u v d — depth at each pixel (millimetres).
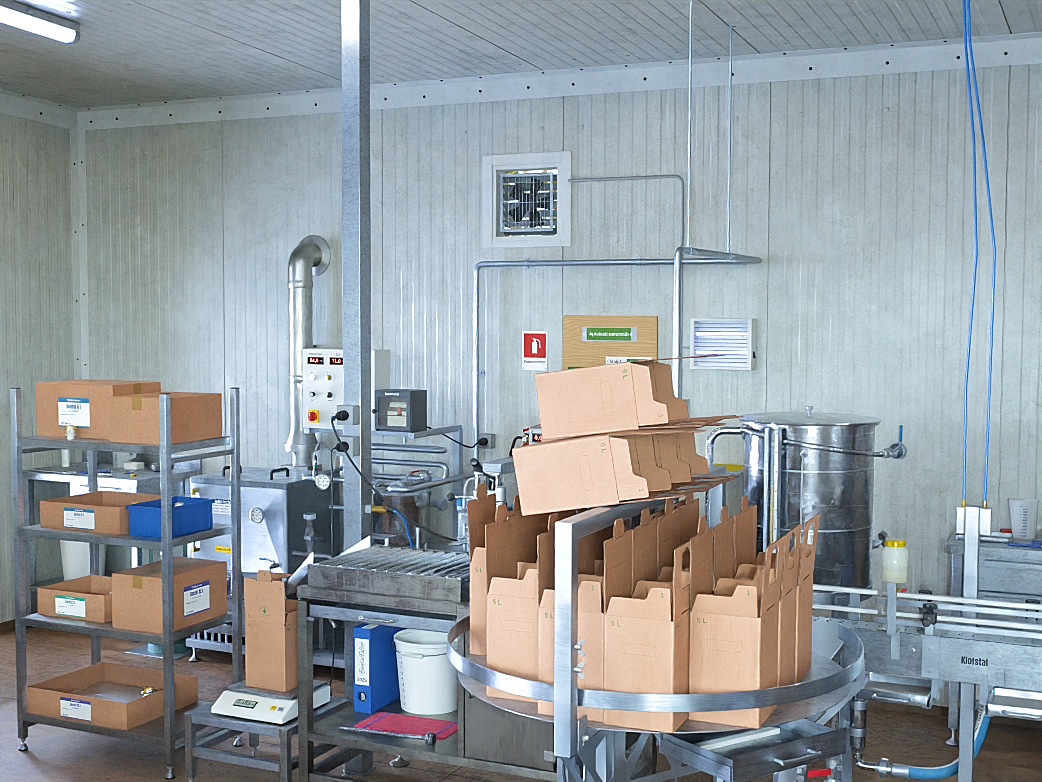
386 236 7064
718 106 6264
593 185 6554
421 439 7045
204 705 5034
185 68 6677
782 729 3353
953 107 5820
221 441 5410
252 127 7389
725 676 2960
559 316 6668
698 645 2980
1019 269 5741
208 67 6641
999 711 3686
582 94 6547
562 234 6628
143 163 7726
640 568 3167
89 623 5327
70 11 5622
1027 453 5770
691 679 2991
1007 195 5748
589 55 6198
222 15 5632
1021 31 5567
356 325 5101
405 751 4522
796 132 6115
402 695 4948
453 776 5189
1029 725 5823
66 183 7857
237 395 5448
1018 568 5394
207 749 4922
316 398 6569
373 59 6385
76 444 5245
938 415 5918
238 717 4888
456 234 6889
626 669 2936
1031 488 5770
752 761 3013
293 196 7299
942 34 5652
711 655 2970
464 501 5056
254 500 6664
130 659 6898
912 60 5878
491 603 3159
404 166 6995
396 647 4952
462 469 6829
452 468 6973
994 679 3719
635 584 3135
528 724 4315
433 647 4856
